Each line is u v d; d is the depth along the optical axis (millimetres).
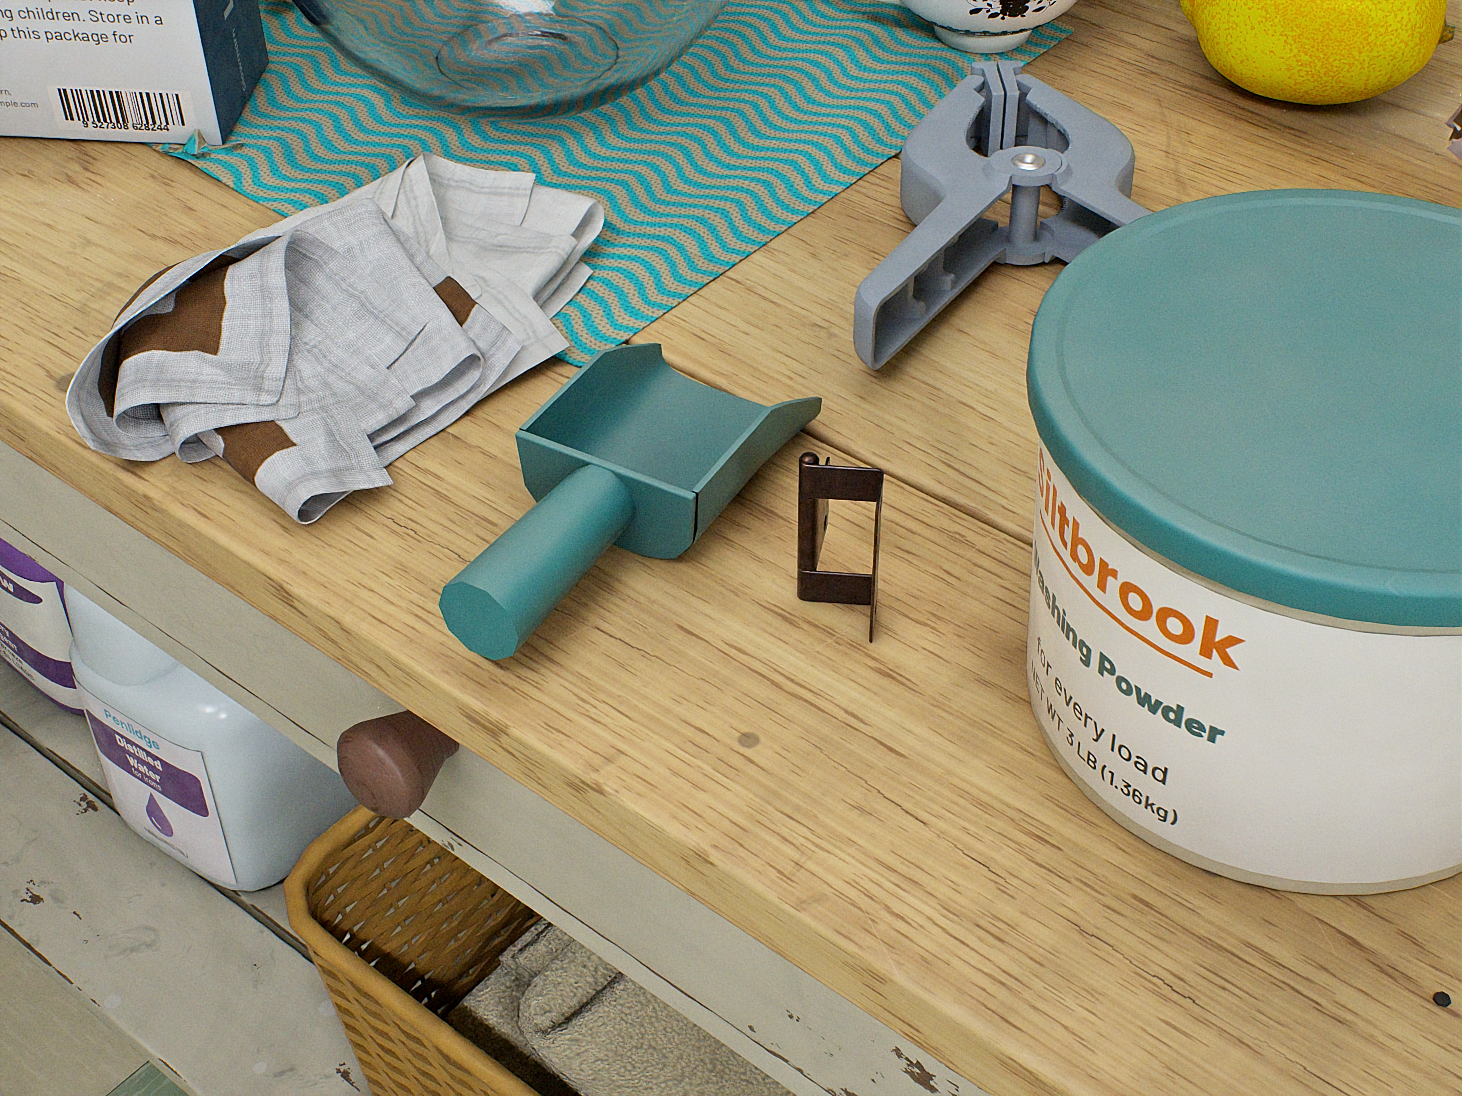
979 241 693
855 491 543
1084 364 472
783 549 589
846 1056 585
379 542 594
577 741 534
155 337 628
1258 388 464
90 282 695
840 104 779
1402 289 493
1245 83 762
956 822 512
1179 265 502
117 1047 1526
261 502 608
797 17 832
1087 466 445
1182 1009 469
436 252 676
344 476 598
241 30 770
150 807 1344
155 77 741
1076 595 479
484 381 639
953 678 549
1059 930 486
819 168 743
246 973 1307
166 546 623
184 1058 1260
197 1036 1272
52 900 1353
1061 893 494
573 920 661
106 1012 1287
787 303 682
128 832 1397
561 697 546
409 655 559
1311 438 451
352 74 799
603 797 525
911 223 718
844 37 818
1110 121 769
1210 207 520
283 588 584
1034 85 733
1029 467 616
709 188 735
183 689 1254
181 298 637
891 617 568
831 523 598
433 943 1218
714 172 743
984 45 802
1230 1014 468
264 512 604
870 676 550
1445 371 468
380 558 588
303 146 759
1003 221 718
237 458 605
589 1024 1121
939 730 535
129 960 1316
